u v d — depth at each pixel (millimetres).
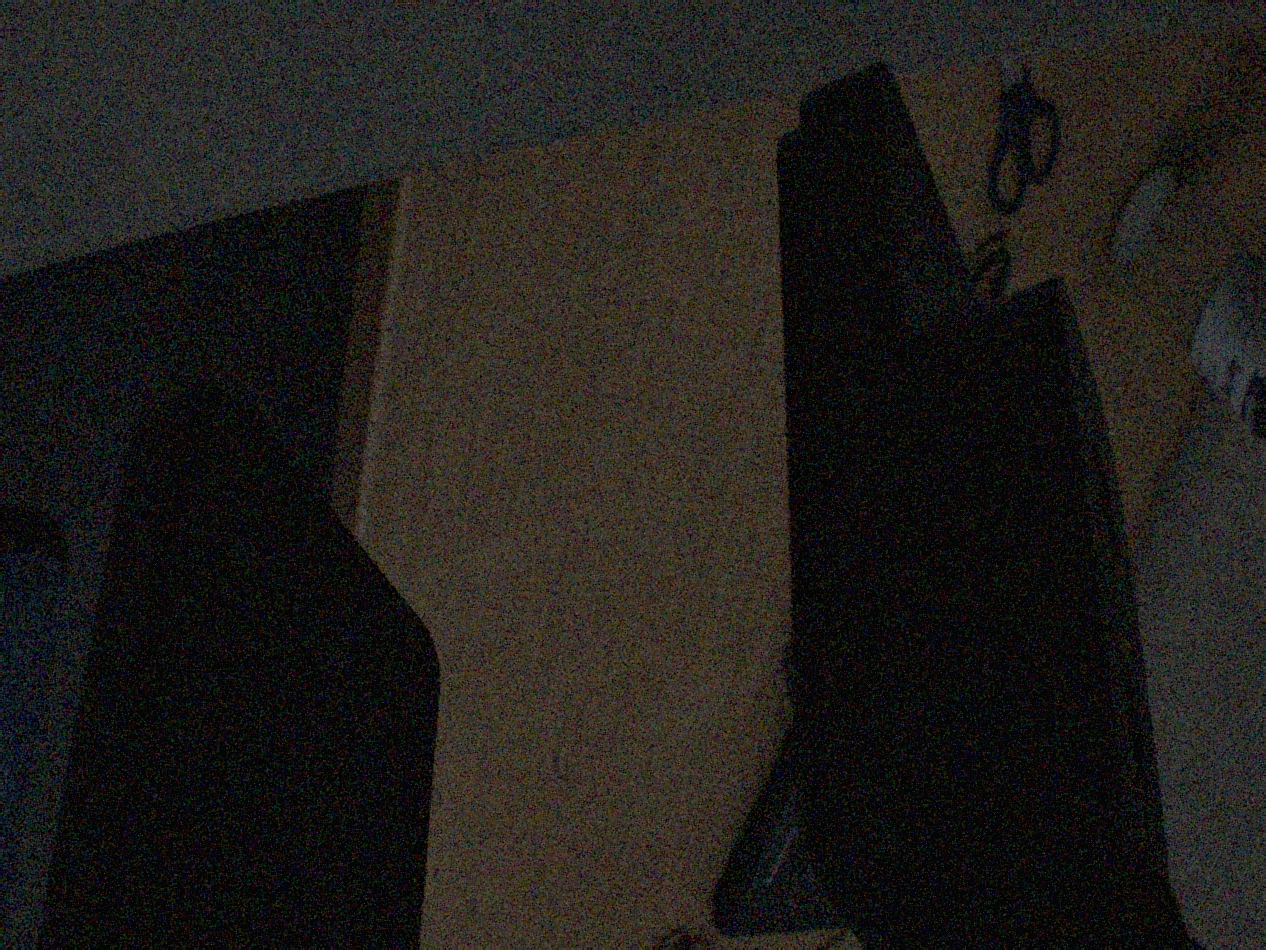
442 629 723
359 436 636
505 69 272
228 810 100
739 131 666
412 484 659
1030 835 73
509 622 751
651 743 895
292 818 106
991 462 83
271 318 1591
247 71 239
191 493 104
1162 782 1228
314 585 114
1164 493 1182
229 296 1541
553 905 928
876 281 82
